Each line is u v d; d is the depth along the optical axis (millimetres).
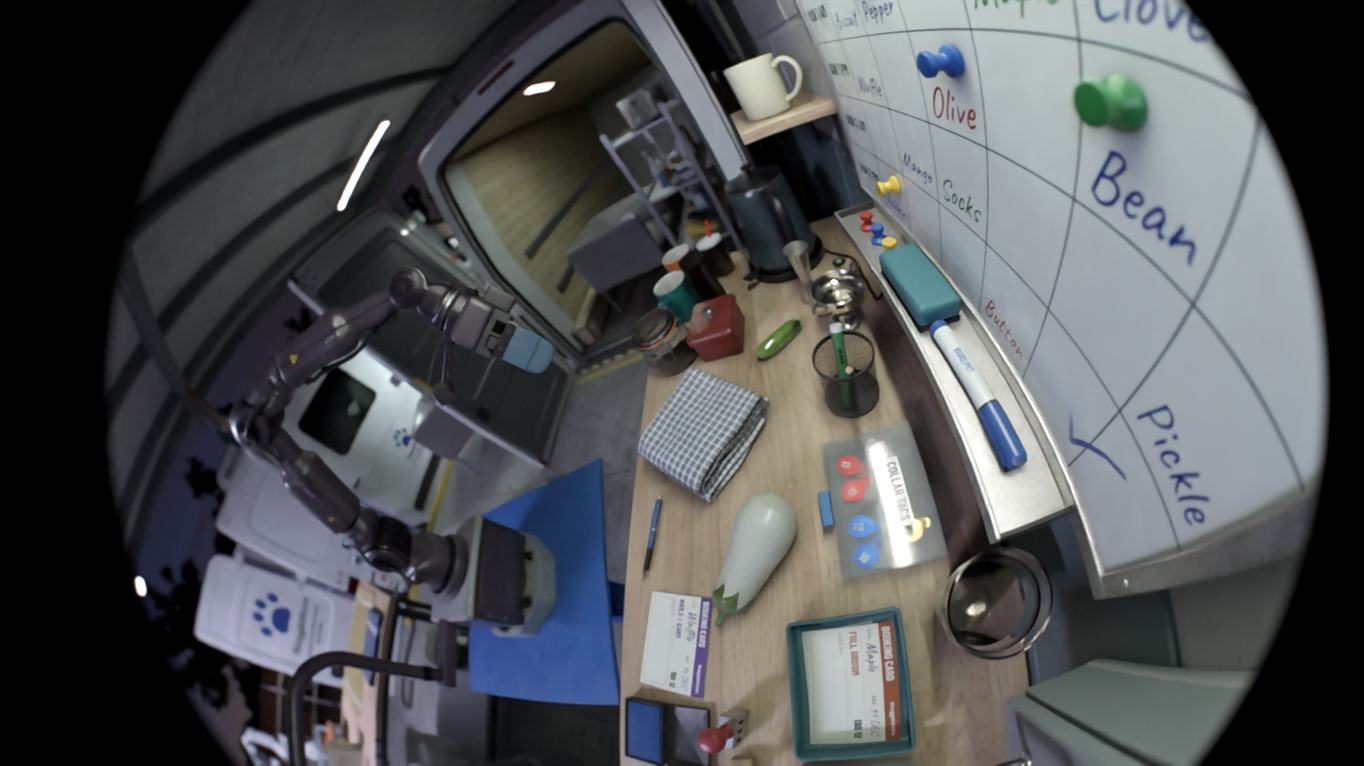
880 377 474
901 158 250
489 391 1849
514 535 583
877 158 309
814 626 323
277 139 573
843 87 281
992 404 188
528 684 455
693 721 302
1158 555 58
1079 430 126
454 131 1316
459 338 293
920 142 200
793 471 457
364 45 633
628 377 2276
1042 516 147
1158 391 64
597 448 2014
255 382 165
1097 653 95
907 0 97
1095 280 89
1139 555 71
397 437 2529
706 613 388
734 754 260
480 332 305
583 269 2444
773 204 525
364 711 508
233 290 937
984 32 71
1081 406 121
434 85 1764
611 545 1563
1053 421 153
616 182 4266
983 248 185
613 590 791
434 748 676
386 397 2495
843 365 434
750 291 731
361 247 1121
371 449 2225
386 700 574
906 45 133
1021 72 69
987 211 160
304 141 829
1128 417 84
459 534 522
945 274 266
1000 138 111
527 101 1654
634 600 442
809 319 605
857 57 205
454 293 302
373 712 493
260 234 900
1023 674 185
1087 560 112
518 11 1381
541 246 2581
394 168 2217
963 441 193
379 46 746
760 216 597
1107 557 97
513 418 1987
